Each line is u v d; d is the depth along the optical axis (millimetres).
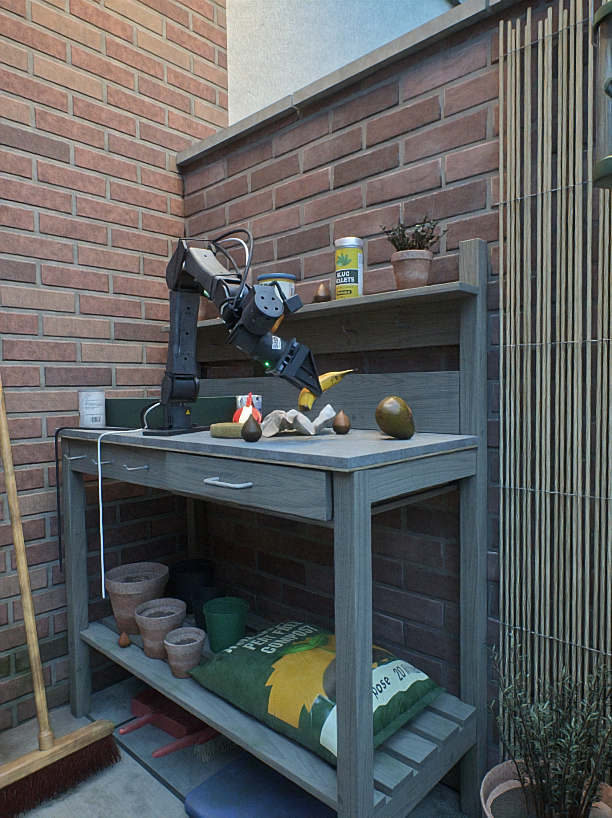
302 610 1646
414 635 1375
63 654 1685
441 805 1268
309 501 920
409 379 1290
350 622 885
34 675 1333
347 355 1485
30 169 1586
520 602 1186
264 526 1746
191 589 1722
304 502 928
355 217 1443
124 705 1688
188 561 1853
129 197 1814
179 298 1269
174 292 1277
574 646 1098
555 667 1124
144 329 1864
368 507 895
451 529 1292
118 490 1807
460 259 1189
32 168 1590
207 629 1486
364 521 888
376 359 1417
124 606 1570
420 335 1288
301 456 921
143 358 1863
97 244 1737
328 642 1275
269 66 2255
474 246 1166
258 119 1641
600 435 1051
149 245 1871
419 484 1018
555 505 1109
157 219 1892
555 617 1120
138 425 1528
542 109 1112
